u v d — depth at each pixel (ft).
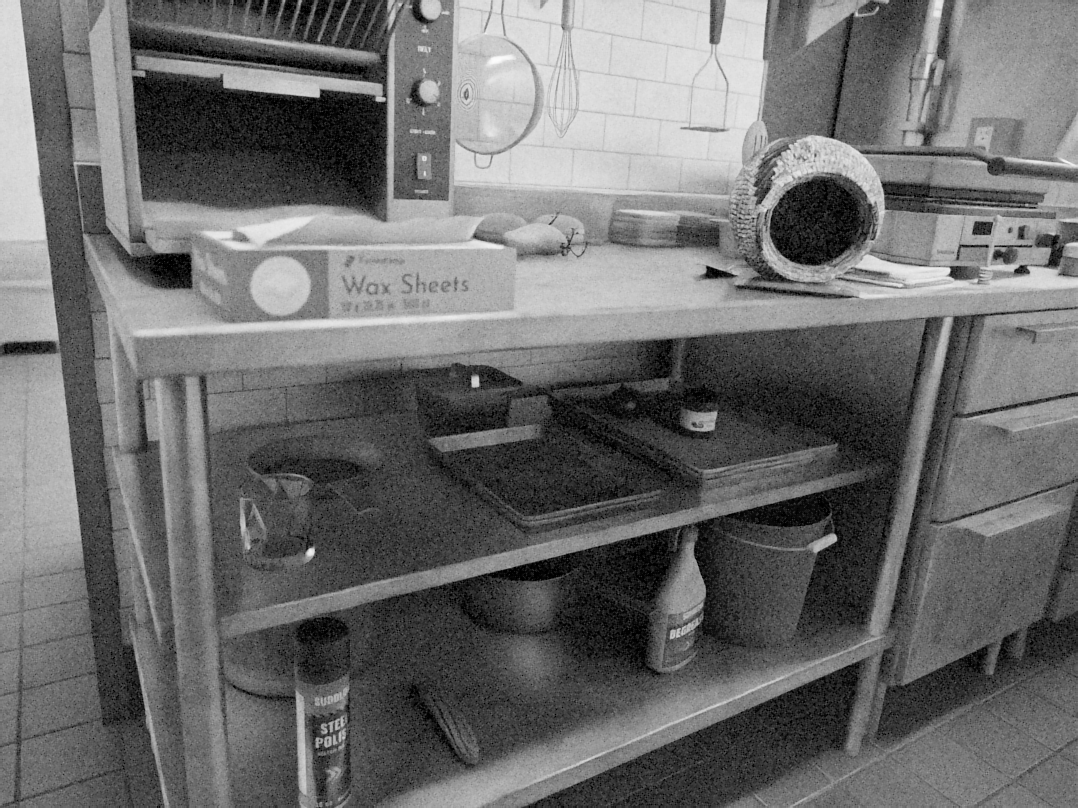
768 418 4.903
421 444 4.423
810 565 4.413
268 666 3.746
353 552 3.171
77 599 6.071
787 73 6.328
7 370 11.789
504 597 4.366
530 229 4.015
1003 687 5.728
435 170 3.149
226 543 3.177
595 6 5.250
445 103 3.095
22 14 3.675
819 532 4.342
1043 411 4.774
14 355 12.608
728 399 5.732
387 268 2.276
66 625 5.737
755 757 4.872
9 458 8.612
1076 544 5.534
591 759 3.552
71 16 3.779
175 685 3.849
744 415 5.054
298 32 3.699
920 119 5.974
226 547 3.145
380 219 3.157
